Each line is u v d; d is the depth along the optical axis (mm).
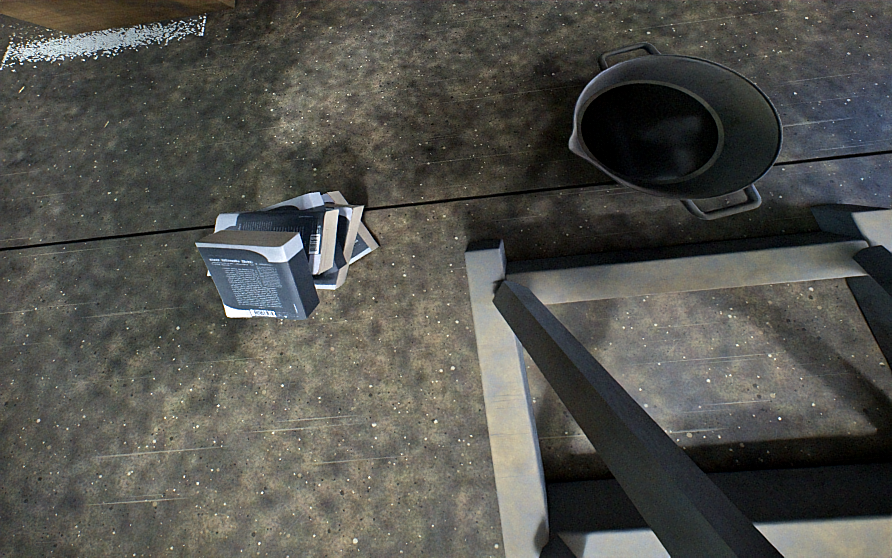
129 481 406
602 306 422
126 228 519
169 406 430
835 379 376
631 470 192
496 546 356
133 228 518
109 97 610
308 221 376
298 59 598
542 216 467
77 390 447
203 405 427
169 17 654
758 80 504
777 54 516
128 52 642
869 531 294
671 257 386
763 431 367
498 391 354
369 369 423
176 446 414
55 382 453
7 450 430
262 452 404
